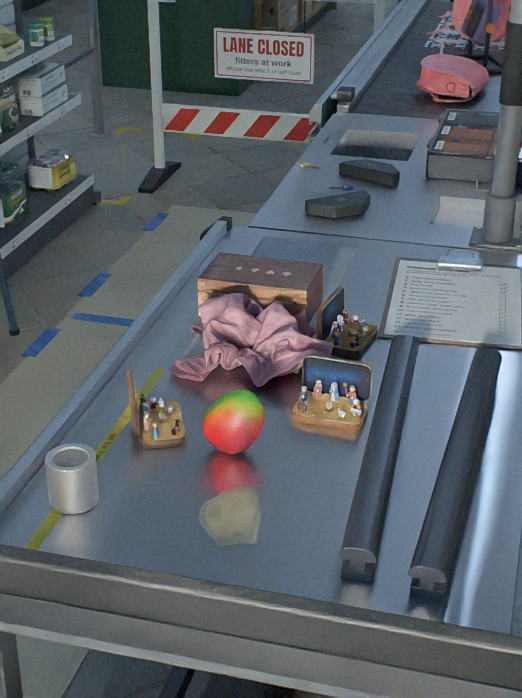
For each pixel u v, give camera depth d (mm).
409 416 1563
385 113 2880
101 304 3865
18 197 4114
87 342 3615
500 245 2087
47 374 3427
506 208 2067
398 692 1149
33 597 1229
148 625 1198
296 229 2172
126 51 6285
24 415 3215
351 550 1237
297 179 2427
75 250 4293
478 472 1442
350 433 1524
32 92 4213
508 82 1973
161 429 1507
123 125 5742
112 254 4261
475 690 1122
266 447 1493
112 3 6184
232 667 1227
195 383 1643
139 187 4857
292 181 2416
